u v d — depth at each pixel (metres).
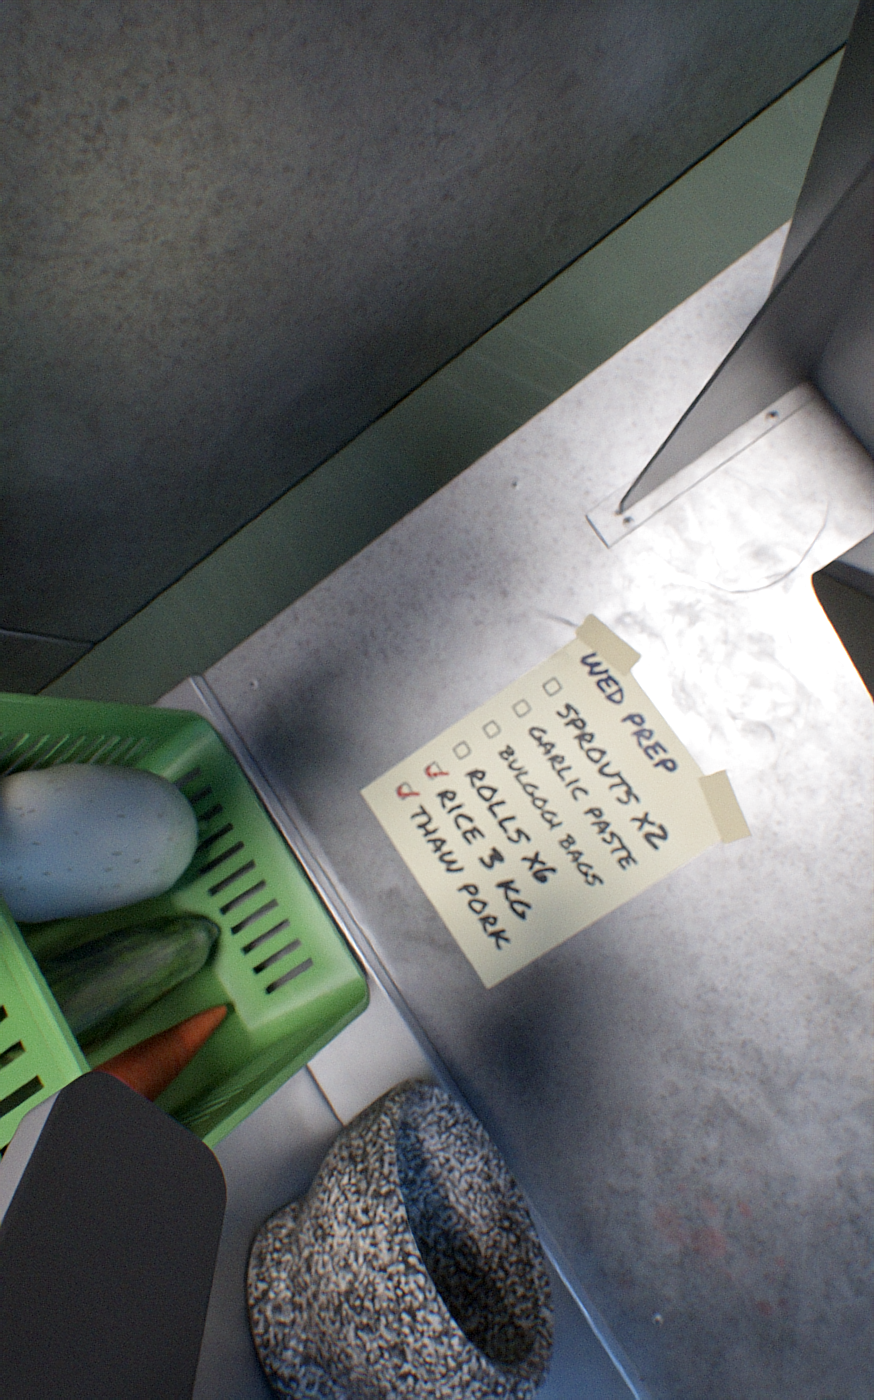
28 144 0.276
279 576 0.589
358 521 0.576
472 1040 0.543
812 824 0.500
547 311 0.551
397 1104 0.410
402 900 0.557
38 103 0.267
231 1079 0.437
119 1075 0.366
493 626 0.550
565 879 0.532
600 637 0.532
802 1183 0.494
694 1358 0.504
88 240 0.320
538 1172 0.530
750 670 0.512
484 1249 0.451
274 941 0.521
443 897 0.550
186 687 0.580
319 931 0.518
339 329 0.461
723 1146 0.505
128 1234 0.072
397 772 0.561
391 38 0.322
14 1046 0.329
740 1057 0.505
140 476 0.470
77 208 0.306
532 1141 0.532
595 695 0.532
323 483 0.584
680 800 0.518
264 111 0.317
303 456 0.557
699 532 0.522
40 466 0.414
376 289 0.449
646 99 0.444
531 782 0.540
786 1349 0.492
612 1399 0.497
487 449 0.557
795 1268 0.493
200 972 0.513
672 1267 0.509
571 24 0.369
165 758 0.545
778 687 0.507
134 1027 0.436
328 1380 0.373
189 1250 0.077
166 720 0.511
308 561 0.584
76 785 0.396
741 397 0.455
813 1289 0.490
